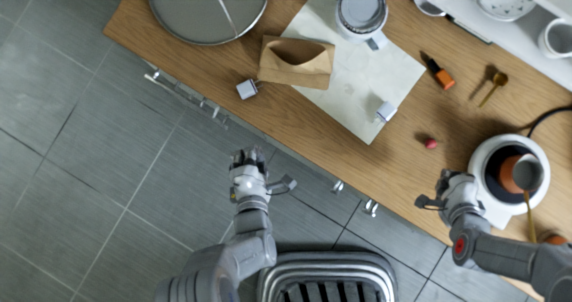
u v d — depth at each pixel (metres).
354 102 1.418
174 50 1.423
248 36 1.423
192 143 2.298
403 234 2.288
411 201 1.413
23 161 2.297
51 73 2.305
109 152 2.297
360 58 1.421
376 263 2.146
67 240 2.289
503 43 1.101
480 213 1.164
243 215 1.195
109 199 2.293
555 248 0.884
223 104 1.419
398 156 1.416
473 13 1.102
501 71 1.421
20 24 2.311
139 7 1.425
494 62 1.421
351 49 1.421
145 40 1.423
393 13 1.424
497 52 1.422
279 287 2.040
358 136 1.416
